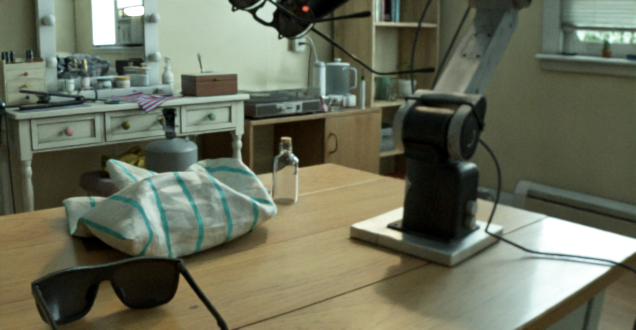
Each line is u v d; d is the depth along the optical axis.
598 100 2.522
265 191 0.770
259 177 1.063
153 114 2.362
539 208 2.841
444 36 3.346
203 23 2.915
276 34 3.127
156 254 0.643
